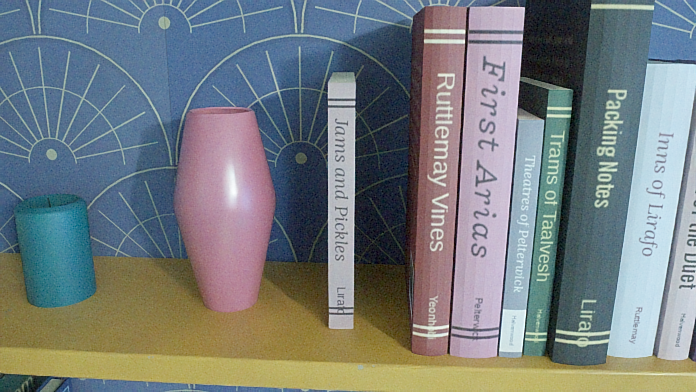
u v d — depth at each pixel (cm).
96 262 60.8
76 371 43.7
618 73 36.4
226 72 56.8
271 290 54.5
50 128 59.4
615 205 38.8
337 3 54.5
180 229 48.2
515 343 42.8
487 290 41.6
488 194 39.6
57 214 48.7
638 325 42.3
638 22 35.6
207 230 46.3
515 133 39.4
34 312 49.4
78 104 58.5
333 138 43.1
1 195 61.7
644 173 39.4
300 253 61.4
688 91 37.8
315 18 55.0
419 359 42.8
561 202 40.2
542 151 39.5
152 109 58.2
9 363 43.9
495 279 41.4
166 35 56.2
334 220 44.8
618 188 38.5
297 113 57.5
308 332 46.7
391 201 59.3
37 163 60.4
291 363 42.5
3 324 47.2
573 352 41.8
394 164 58.3
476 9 36.7
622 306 42.1
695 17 52.9
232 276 48.5
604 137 37.5
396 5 54.3
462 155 39.4
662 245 40.7
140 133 58.9
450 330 43.5
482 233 40.4
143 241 62.1
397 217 59.8
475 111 38.3
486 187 39.5
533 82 44.5
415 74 46.8
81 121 59.0
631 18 35.5
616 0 35.3
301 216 60.3
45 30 56.7
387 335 46.3
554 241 40.9
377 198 59.3
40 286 49.9
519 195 39.8
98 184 60.7
